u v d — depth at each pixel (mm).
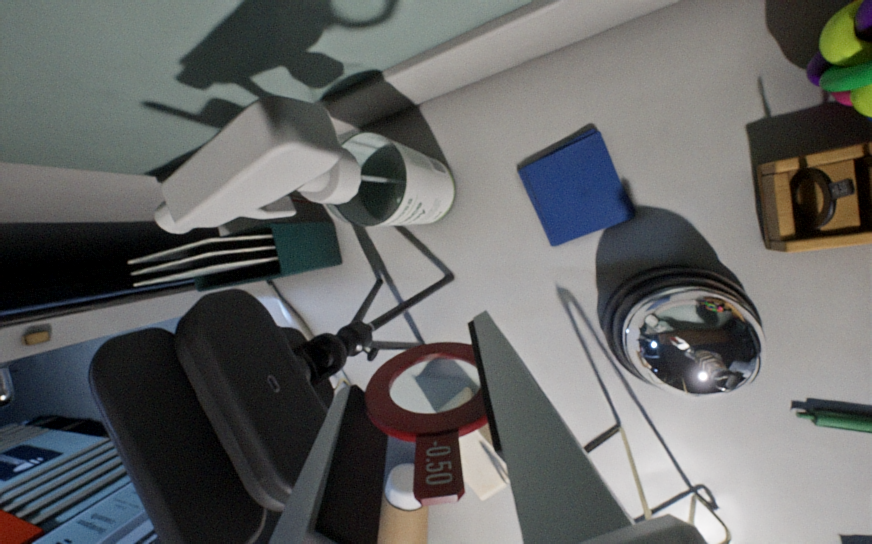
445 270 319
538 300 288
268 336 170
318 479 62
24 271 959
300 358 182
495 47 234
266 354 164
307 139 123
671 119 234
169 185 143
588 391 282
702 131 228
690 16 222
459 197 303
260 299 430
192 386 153
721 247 232
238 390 144
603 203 252
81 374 2640
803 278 218
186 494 132
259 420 144
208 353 144
